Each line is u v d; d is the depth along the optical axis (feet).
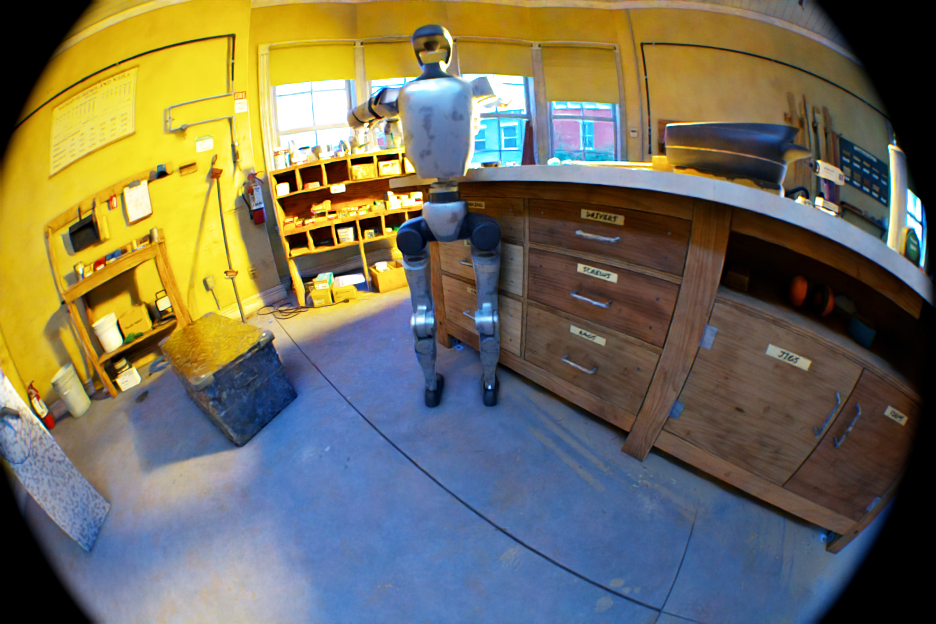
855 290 0.821
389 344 5.099
